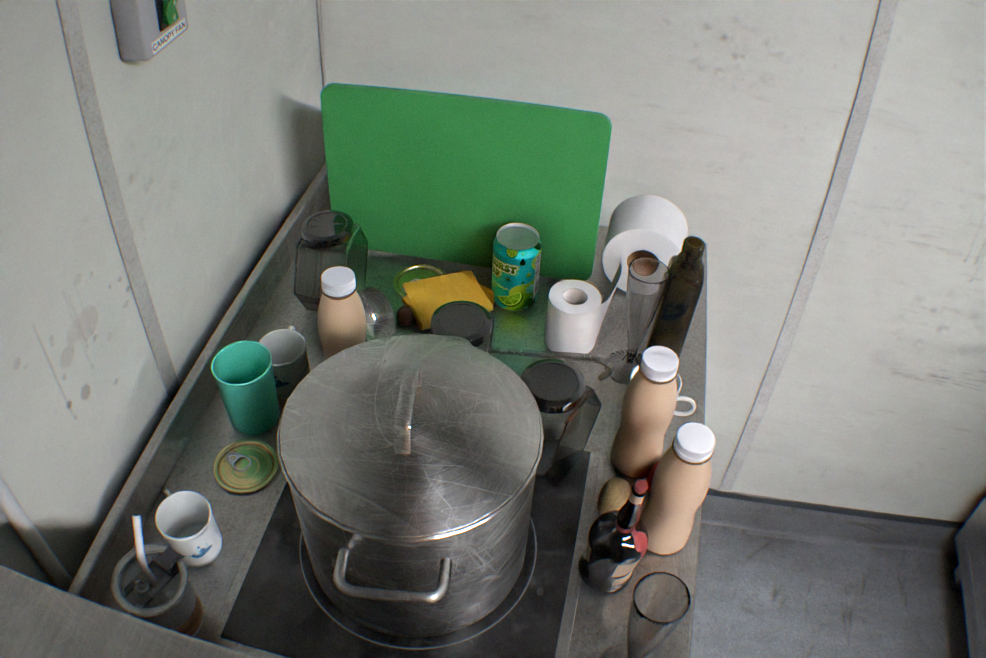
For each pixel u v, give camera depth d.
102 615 0.472
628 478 0.955
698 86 1.207
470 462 0.699
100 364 0.833
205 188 1.011
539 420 0.750
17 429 0.694
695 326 1.151
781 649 1.694
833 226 1.318
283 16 1.128
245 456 0.960
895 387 1.530
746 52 1.147
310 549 0.771
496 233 1.173
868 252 1.334
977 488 1.678
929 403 1.537
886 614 1.743
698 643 1.715
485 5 1.192
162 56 0.836
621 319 1.158
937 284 1.338
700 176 1.318
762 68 1.158
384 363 0.783
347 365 0.785
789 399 1.619
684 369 1.088
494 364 0.795
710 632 1.734
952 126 1.127
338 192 1.181
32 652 0.445
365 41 1.276
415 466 0.693
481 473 0.694
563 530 0.896
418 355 0.794
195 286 1.033
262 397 0.950
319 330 0.972
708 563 1.871
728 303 1.487
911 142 1.169
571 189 1.094
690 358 1.104
